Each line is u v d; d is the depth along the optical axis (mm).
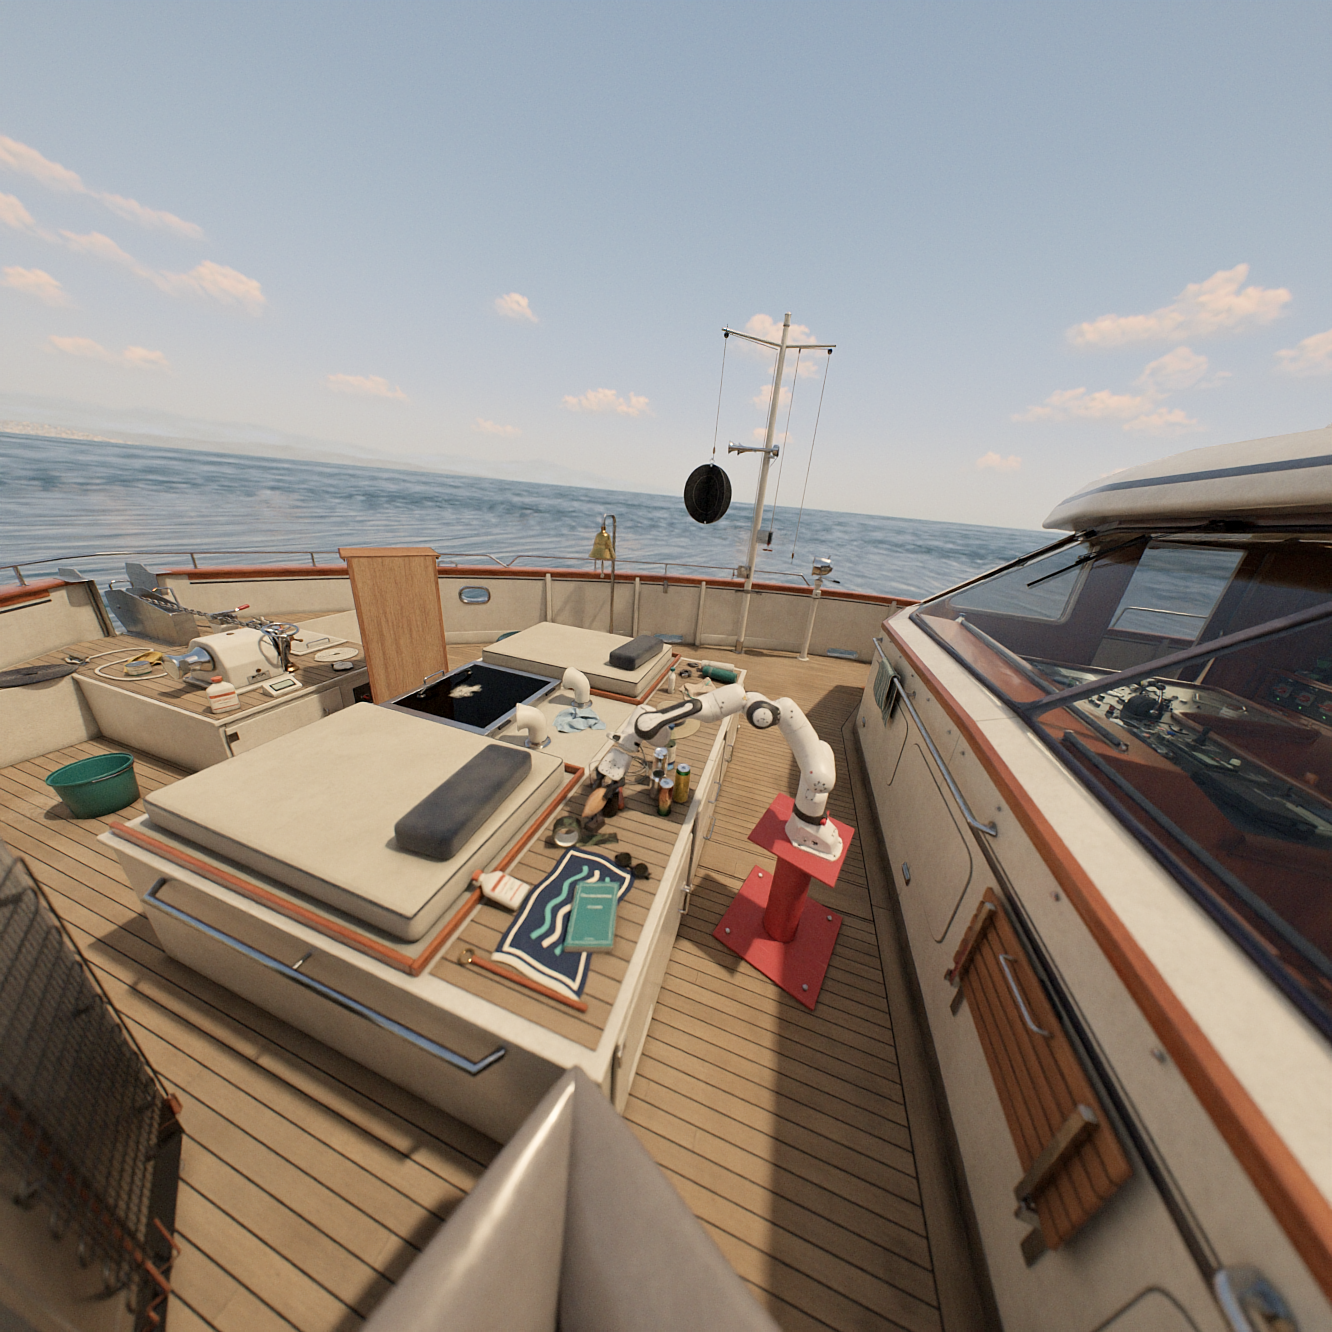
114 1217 739
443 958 1059
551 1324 628
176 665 2220
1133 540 2240
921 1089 1345
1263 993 686
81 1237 663
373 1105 1202
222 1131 1130
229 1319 886
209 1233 981
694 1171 1139
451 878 1157
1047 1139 835
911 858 1826
